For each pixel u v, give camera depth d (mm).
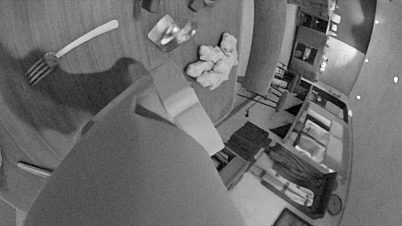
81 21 93
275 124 1979
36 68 71
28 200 72
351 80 2501
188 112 65
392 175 362
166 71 63
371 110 1225
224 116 468
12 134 54
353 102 2205
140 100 58
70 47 93
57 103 112
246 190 1272
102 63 143
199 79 259
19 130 66
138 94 61
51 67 87
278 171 1387
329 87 3066
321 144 1793
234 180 1110
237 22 282
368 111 1327
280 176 1224
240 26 297
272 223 977
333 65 2792
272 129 1858
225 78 329
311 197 1001
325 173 1246
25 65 55
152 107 55
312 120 2273
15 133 59
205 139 71
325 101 4010
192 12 196
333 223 786
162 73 63
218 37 269
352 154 1403
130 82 189
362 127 1397
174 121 55
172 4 165
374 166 716
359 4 1209
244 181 1350
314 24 2304
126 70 175
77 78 124
